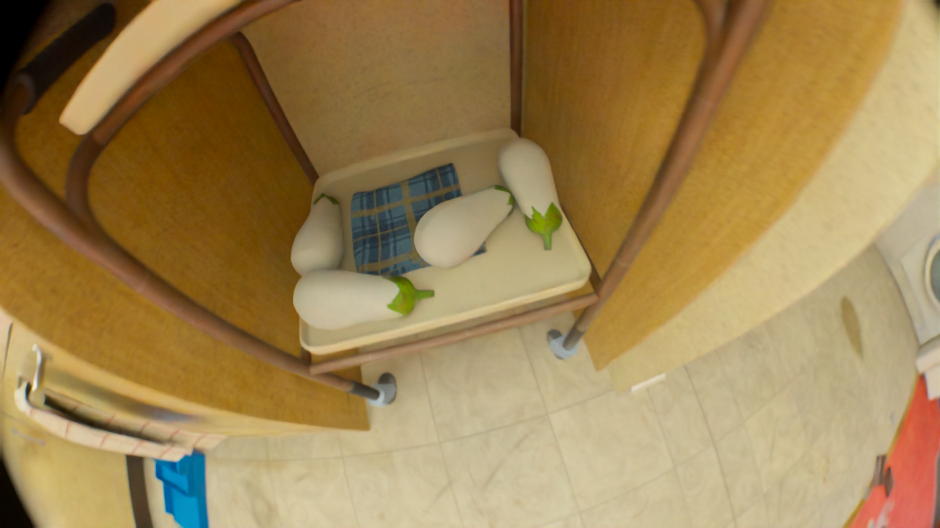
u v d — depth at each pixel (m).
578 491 0.516
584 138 0.435
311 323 0.309
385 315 0.324
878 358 0.491
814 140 0.104
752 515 0.394
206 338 0.230
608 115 0.349
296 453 0.558
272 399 0.319
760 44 0.110
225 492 0.466
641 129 0.296
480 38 0.487
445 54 0.502
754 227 0.185
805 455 0.433
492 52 0.522
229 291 0.292
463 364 0.679
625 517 0.470
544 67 0.473
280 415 0.323
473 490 0.530
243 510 0.449
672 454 0.531
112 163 0.104
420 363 0.682
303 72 0.429
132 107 0.066
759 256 0.207
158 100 0.152
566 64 0.397
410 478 0.544
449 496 0.524
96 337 0.083
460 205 0.338
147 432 0.151
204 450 0.521
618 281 0.321
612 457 0.548
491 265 0.390
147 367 0.135
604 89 0.333
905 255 0.533
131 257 0.101
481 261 0.393
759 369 0.600
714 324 0.289
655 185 0.202
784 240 0.174
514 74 0.430
